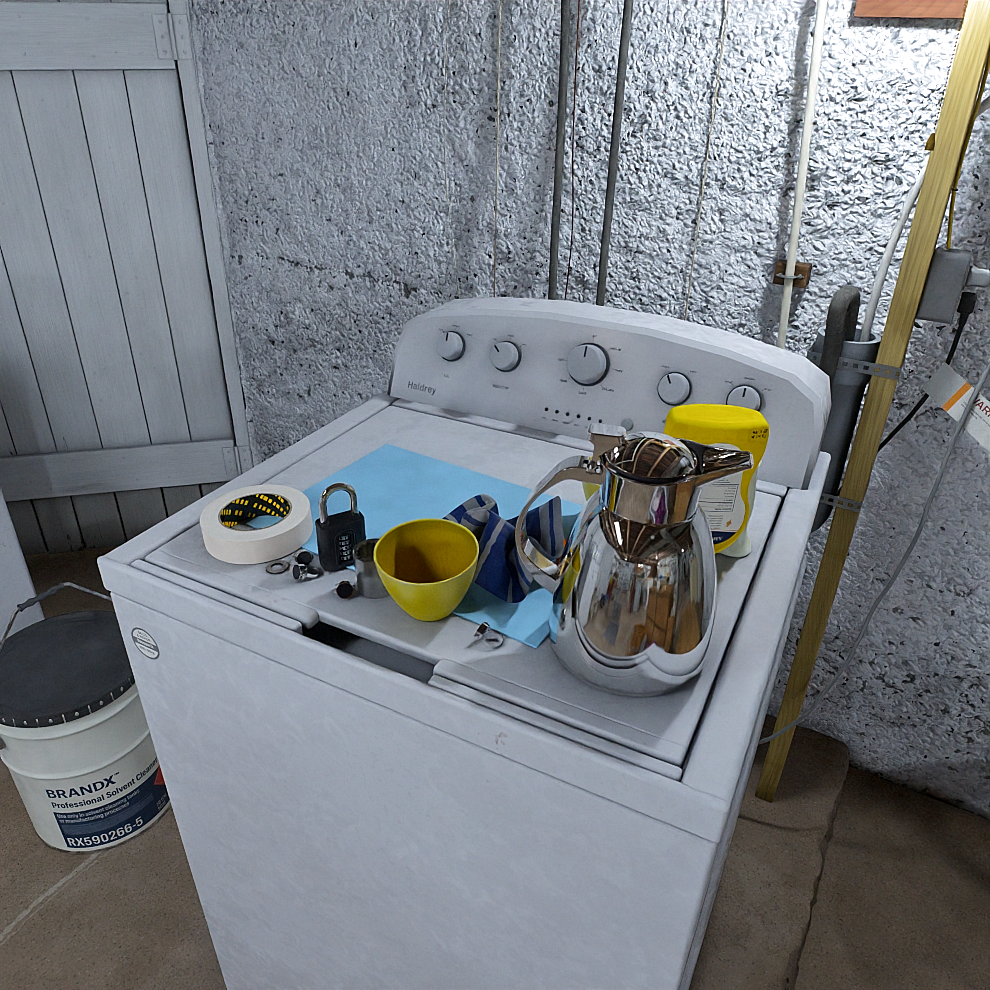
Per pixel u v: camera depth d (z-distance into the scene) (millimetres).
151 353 2327
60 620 1675
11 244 2096
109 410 2380
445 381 1213
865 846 1669
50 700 1468
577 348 1093
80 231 2121
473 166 1712
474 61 1605
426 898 837
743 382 1028
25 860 1600
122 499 2532
